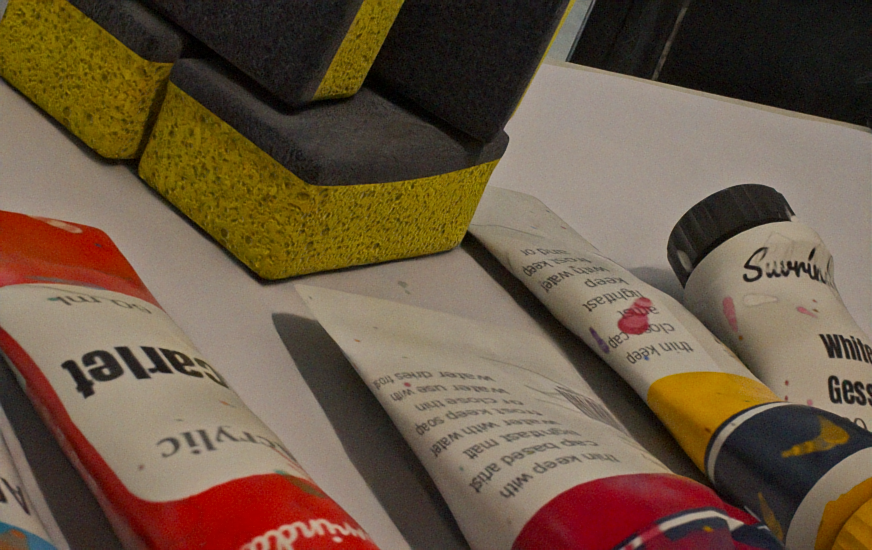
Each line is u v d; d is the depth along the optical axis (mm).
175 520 206
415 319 306
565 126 483
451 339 304
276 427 272
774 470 307
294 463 223
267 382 283
